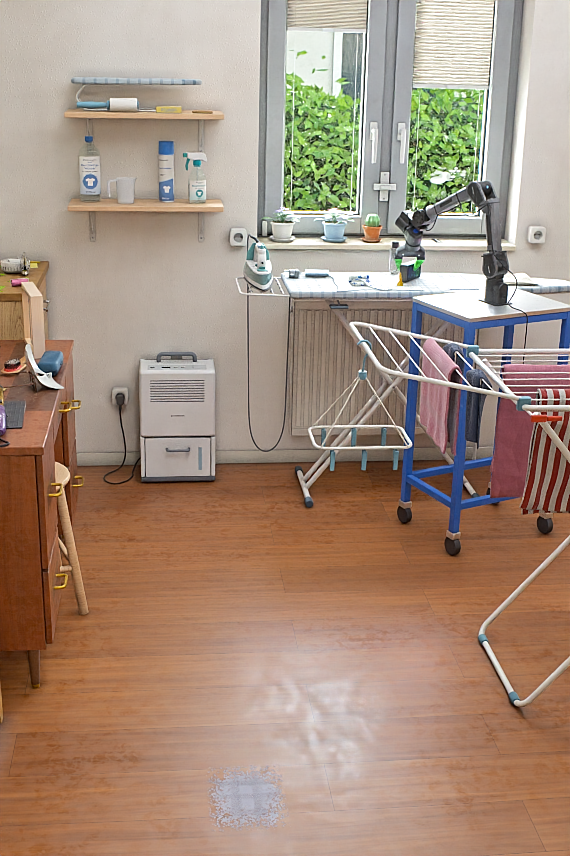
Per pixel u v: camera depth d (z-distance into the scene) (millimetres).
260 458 4909
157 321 4662
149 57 4308
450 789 2791
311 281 4346
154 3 4243
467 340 3804
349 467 4891
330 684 3240
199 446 4624
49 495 3083
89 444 4810
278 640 3471
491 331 4838
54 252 4520
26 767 2831
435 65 4599
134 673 3269
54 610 3182
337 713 3100
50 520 3114
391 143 4661
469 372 2938
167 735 2981
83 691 3171
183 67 4334
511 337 4306
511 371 3089
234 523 4299
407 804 2732
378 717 3086
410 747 2956
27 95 4305
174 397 4541
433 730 3032
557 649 3456
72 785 2768
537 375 3096
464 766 2882
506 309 3910
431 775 2844
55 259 4529
